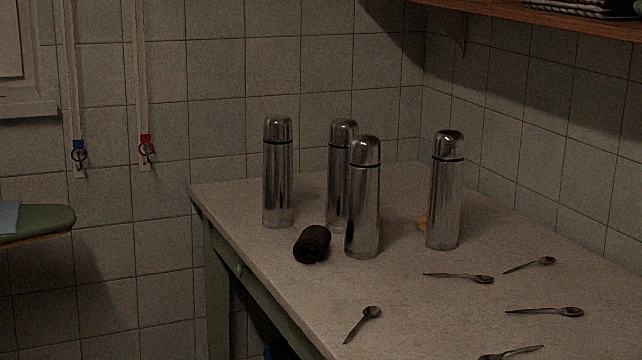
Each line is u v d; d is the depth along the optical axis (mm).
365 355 1240
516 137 1889
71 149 1912
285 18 2038
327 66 2125
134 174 1997
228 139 2071
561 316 1378
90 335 2075
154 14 1902
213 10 1957
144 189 2019
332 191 1702
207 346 2226
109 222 2007
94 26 1854
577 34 1663
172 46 1942
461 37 2042
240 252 1650
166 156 2017
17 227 1623
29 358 2026
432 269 1557
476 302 1423
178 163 2035
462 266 1574
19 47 1943
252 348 2287
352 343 1275
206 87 2006
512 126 1899
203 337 2212
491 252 1645
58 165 1914
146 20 1898
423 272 1543
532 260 1609
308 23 2067
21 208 1730
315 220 1803
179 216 2078
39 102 1822
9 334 1986
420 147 2308
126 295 2083
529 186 1863
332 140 1673
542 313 1388
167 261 2102
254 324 2267
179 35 1941
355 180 1549
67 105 1882
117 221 2014
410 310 1388
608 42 1584
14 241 1597
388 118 2248
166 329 2159
